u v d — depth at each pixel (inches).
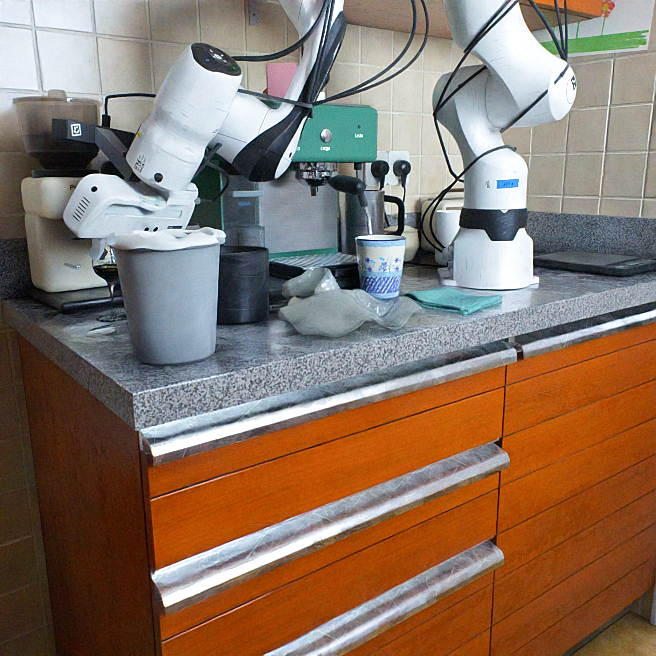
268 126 34.96
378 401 33.76
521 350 41.81
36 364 41.35
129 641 33.54
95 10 44.67
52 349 34.82
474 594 43.75
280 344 32.27
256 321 36.77
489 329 38.12
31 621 50.16
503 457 41.71
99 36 45.19
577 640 53.97
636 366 51.25
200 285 28.38
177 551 29.05
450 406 38.55
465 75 44.78
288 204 47.53
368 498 36.05
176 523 28.74
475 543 42.72
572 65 60.19
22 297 44.40
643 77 55.24
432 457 38.44
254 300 36.25
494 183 44.60
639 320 48.58
